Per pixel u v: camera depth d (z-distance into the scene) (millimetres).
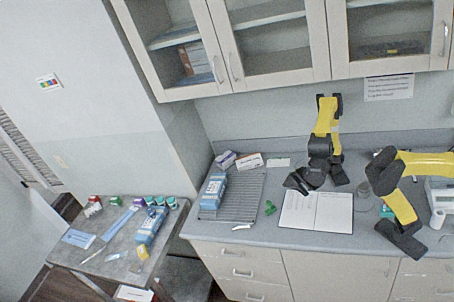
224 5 810
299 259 1163
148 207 1443
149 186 1600
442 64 729
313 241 1059
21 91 1366
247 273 1400
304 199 1225
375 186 739
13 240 2228
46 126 1507
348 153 1380
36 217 2454
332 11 735
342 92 1227
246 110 1444
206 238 1228
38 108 1419
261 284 1446
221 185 1363
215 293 1926
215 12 832
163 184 1545
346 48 791
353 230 1043
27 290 2287
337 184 1232
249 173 1479
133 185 1644
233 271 1395
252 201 1315
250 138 1564
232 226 1232
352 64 817
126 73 1094
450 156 705
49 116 1436
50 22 1024
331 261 1105
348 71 835
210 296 1918
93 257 1373
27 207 2377
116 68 1091
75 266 1355
